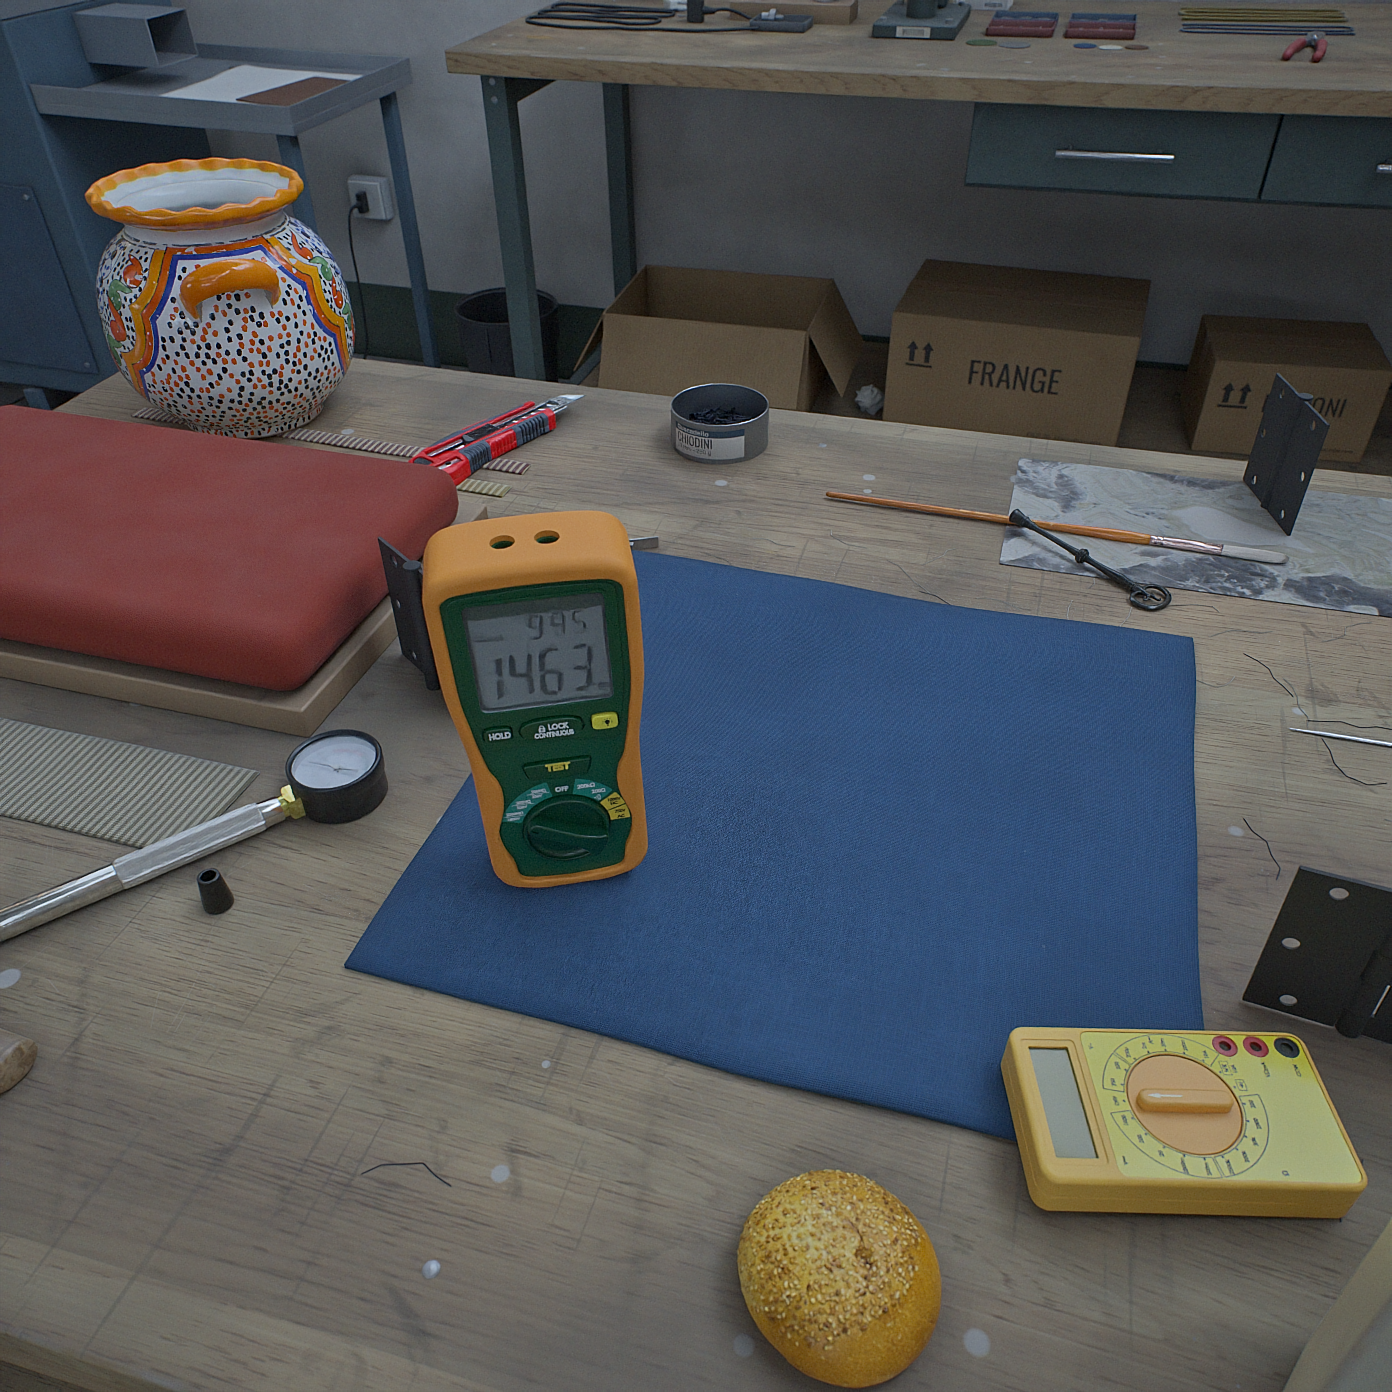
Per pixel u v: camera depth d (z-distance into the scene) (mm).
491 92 2033
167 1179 492
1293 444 872
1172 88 1713
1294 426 871
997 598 824
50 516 785
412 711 732
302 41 2751
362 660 755
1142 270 2524
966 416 2306
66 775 687
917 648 762
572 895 607
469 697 524
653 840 639
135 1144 505
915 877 616
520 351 2316
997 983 561
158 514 786
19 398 2999
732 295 2569
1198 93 1708
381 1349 439
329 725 722
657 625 794
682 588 822
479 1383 429
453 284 3009
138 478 826
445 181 2851
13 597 721
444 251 2961
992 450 1001
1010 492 943
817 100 2506
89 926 599
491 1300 452
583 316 2957
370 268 3051
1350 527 891
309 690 713
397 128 2634
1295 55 1834
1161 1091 483
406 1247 468
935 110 2453
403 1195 485
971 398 2282
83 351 2694
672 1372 431
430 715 728
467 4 2596
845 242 2664
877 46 1961
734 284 2553
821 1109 513
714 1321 445
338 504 796
